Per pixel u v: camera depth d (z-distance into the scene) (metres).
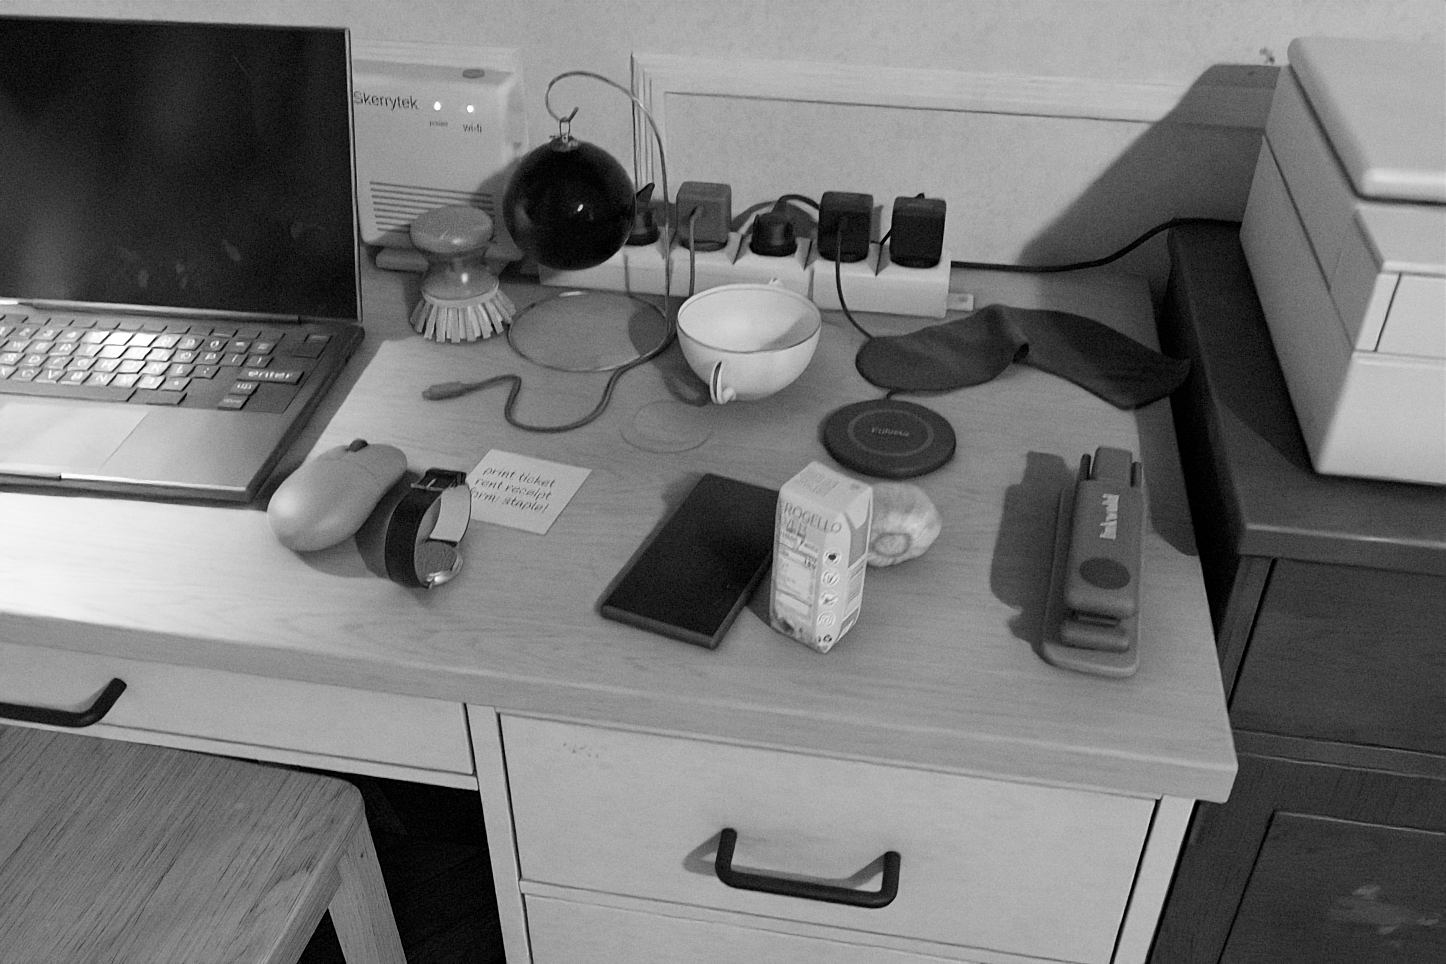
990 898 0.810
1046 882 0.793
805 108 1.136
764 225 1.073
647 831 0.831
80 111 1.009
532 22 1.140
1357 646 0.816
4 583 0.807
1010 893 0.804
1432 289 0.717
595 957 0.919
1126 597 0.719
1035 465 0.909
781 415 0.960
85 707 0.858
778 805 0.795
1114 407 0.969
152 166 1.016
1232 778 0.692
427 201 1.115
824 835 0.803
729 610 0.772
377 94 1.069
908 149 1.141
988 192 1.150
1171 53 1.063
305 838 1.010
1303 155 0.891
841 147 1.150
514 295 1.110
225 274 1.035
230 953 0.928
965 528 0.852
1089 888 0.789
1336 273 0.791
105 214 1.032
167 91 0.997
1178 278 1.045
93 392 0.957
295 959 1.003
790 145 1.157
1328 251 0.812
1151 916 0.794
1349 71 0.896
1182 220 1.084
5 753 1.082
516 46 1.154
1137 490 0.798
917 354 1.020
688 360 0.956
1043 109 1.094
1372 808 0.890
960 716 0.717
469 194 1.101
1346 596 0.796
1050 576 0.802
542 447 0.927
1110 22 1.057
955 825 0.778
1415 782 0.870
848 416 0.942
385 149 1.096
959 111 1.114
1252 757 0.883
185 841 1.008
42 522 0.857
